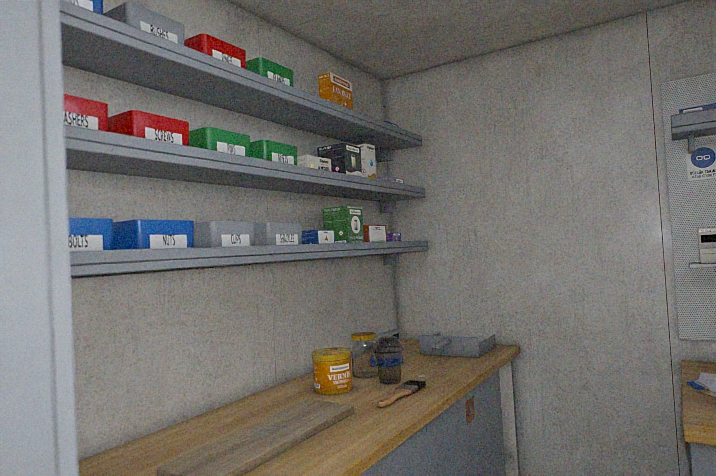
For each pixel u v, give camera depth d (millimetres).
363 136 1878
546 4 1609
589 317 1806
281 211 1618
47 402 420
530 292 1916
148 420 1176
